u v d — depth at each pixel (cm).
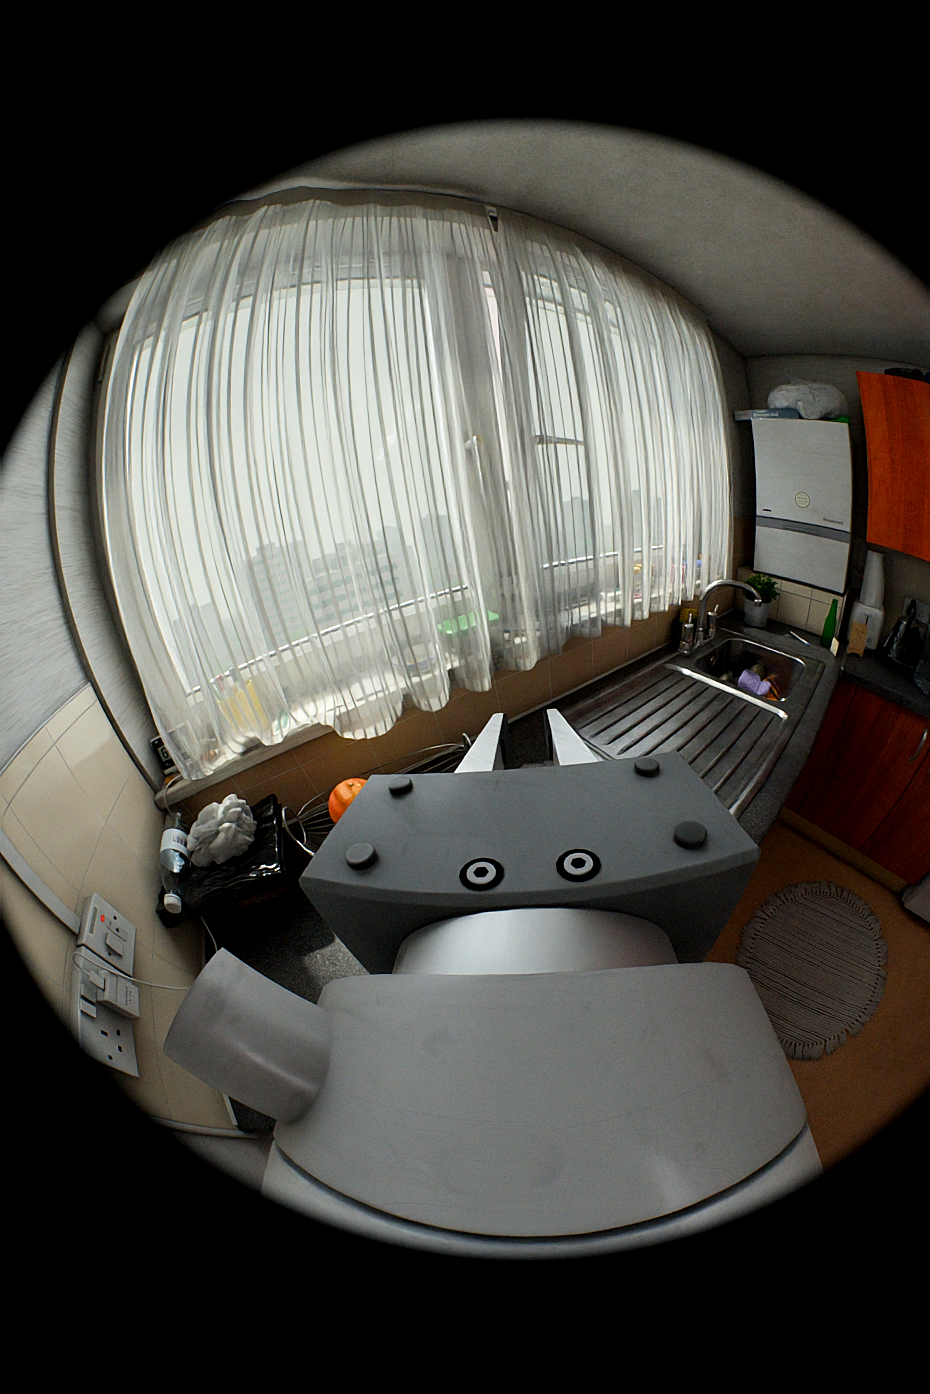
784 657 92.0
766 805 45.8
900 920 50.3
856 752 80.8
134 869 19.8
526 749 69.9
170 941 18.9
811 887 89.0
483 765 11.5
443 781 7.4
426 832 5.7
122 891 14.8
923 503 39.9
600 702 82.3
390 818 6.1
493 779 7.4
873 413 38.9
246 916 34.1
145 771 32.3
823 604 95.3
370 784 7.4
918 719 55.0
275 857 35.6
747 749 59.0
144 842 25.2
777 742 57.9
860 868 83.3
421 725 66.2
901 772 62.8
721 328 61.7
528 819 5.9
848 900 74.5
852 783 83.7
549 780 7.2
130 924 12.0
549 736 14.5
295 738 49.2
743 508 115.4
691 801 5.7
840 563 81.5
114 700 27.0
